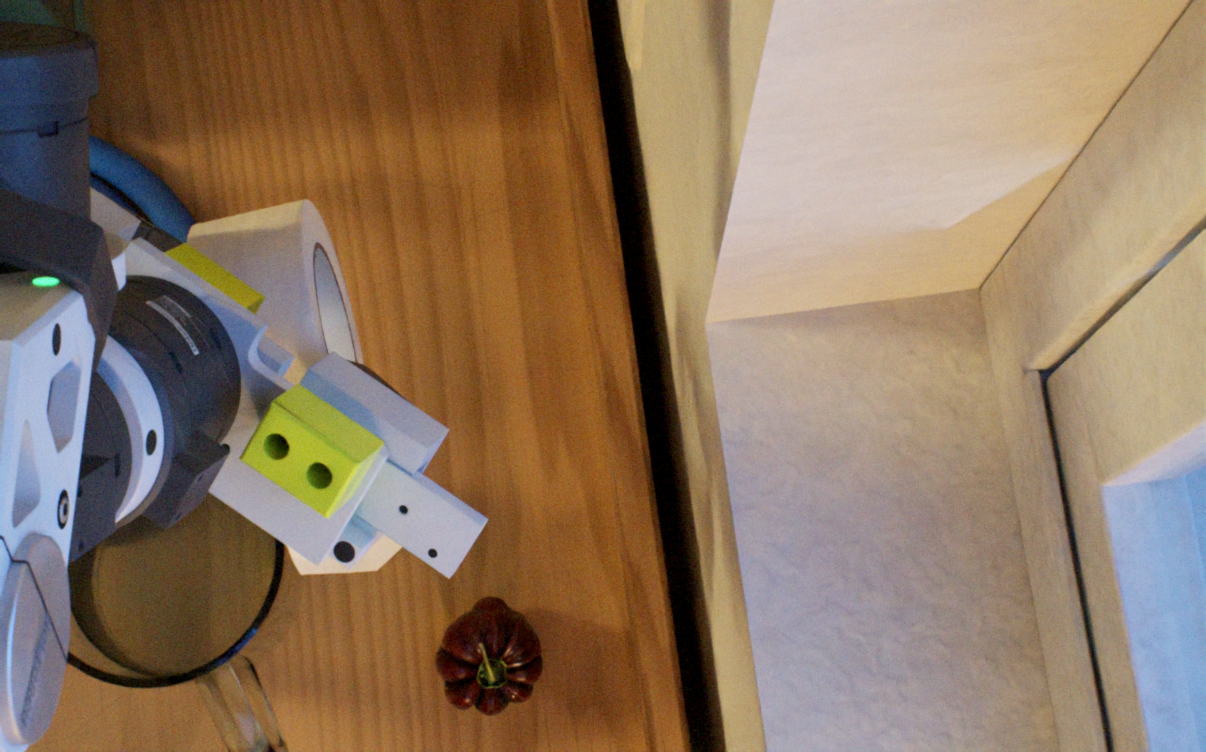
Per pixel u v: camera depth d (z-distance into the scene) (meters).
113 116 0.932
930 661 0.632
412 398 0.904
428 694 0.877
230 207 0.923
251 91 0.935
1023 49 0.437
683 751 0.803
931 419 0.648
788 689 0.630
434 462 0.898
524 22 0.942
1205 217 0.448
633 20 0.754
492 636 0.833
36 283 0.436
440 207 0.923
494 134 0.930
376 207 0.923
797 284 0.619
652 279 0.912
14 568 0.383
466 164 0.927
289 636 0.882
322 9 0.943
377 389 0.592
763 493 0.643
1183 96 0.432
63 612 0.411
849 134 0.479
